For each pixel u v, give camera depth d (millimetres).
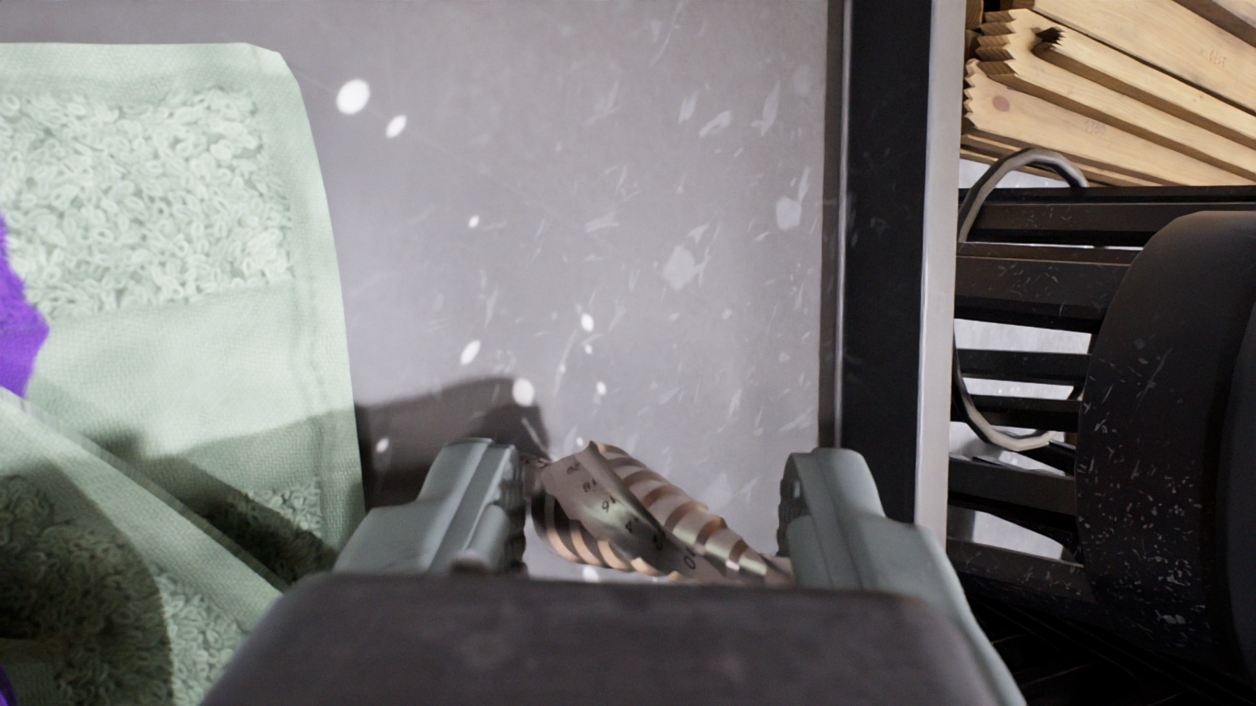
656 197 184
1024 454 1634
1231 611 494
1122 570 552
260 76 132
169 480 130
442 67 155
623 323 182
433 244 156
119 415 124
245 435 136
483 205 161
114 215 119
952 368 1098
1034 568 623
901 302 206
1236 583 484
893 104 205
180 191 126
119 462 119
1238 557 479
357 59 146
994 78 1282
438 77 154
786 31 202
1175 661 878
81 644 118
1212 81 1619
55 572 116
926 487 207
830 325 219
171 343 126
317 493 143
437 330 158
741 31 194
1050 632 978
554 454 175
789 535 109
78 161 116
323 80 143
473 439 131
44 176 113
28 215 111
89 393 120
